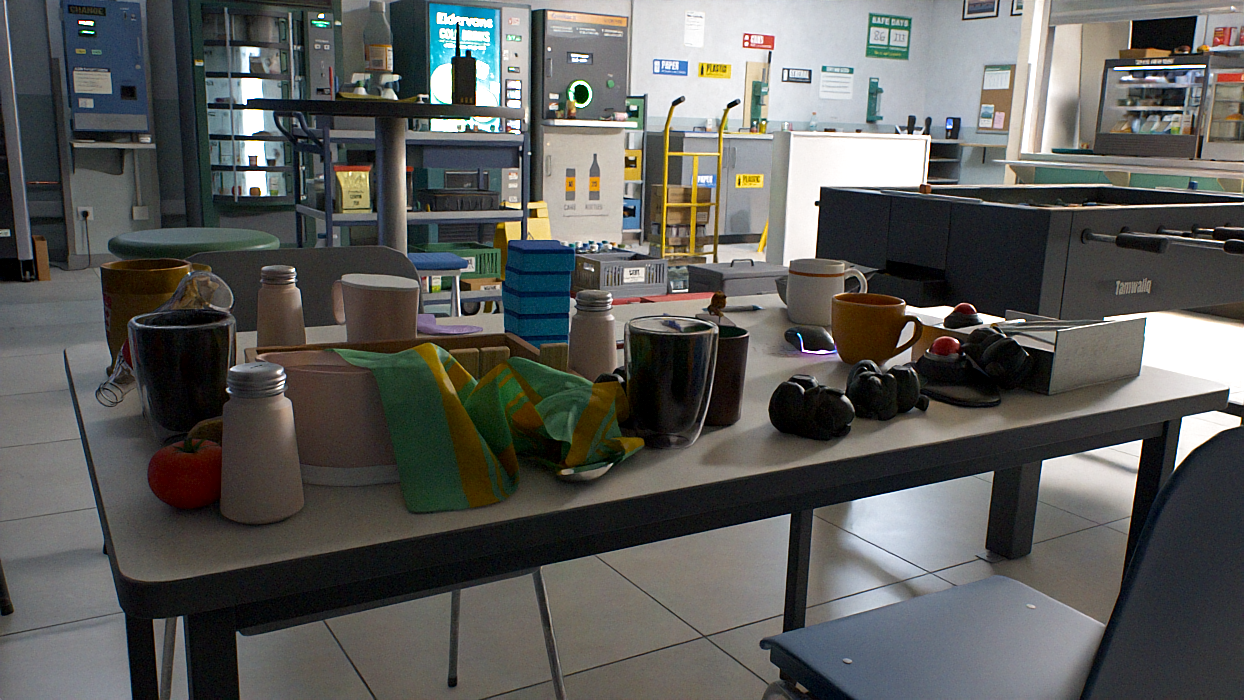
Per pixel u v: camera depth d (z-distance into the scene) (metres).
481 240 5.393
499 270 5.140
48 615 2.109
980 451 0.998
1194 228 2.575
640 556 2.486
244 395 0.701
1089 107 7.292
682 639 2.092
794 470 0.878
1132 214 2.437
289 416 0.723
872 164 5.676
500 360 0.987
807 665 1.129
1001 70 9.811
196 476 0.723
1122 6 6.499
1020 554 2.537
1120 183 6.459
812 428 0.958
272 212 6.787
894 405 1.037
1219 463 0.768
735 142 8.802
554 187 7.672
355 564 0.691
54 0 6.226
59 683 1.863
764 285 5.311
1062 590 2.373
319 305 1.612
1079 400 1.131
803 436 0.964
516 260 1.235
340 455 0.799
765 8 9.399
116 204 6.630
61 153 6.410
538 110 7.573
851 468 0.913
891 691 1.085
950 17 10.287
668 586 2.330
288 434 0.721
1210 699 0.944
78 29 6.096
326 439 0.796
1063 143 7.365
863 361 1.071
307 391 0.787
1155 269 2.533
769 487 0.867
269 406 0.710
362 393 0.788
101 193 6.572
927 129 10.320
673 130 8.842
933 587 2.368
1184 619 0.843
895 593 2.332
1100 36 7.100
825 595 2.310
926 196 2.605
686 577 2.379
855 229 2.801
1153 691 0.874
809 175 5.642
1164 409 1.146
